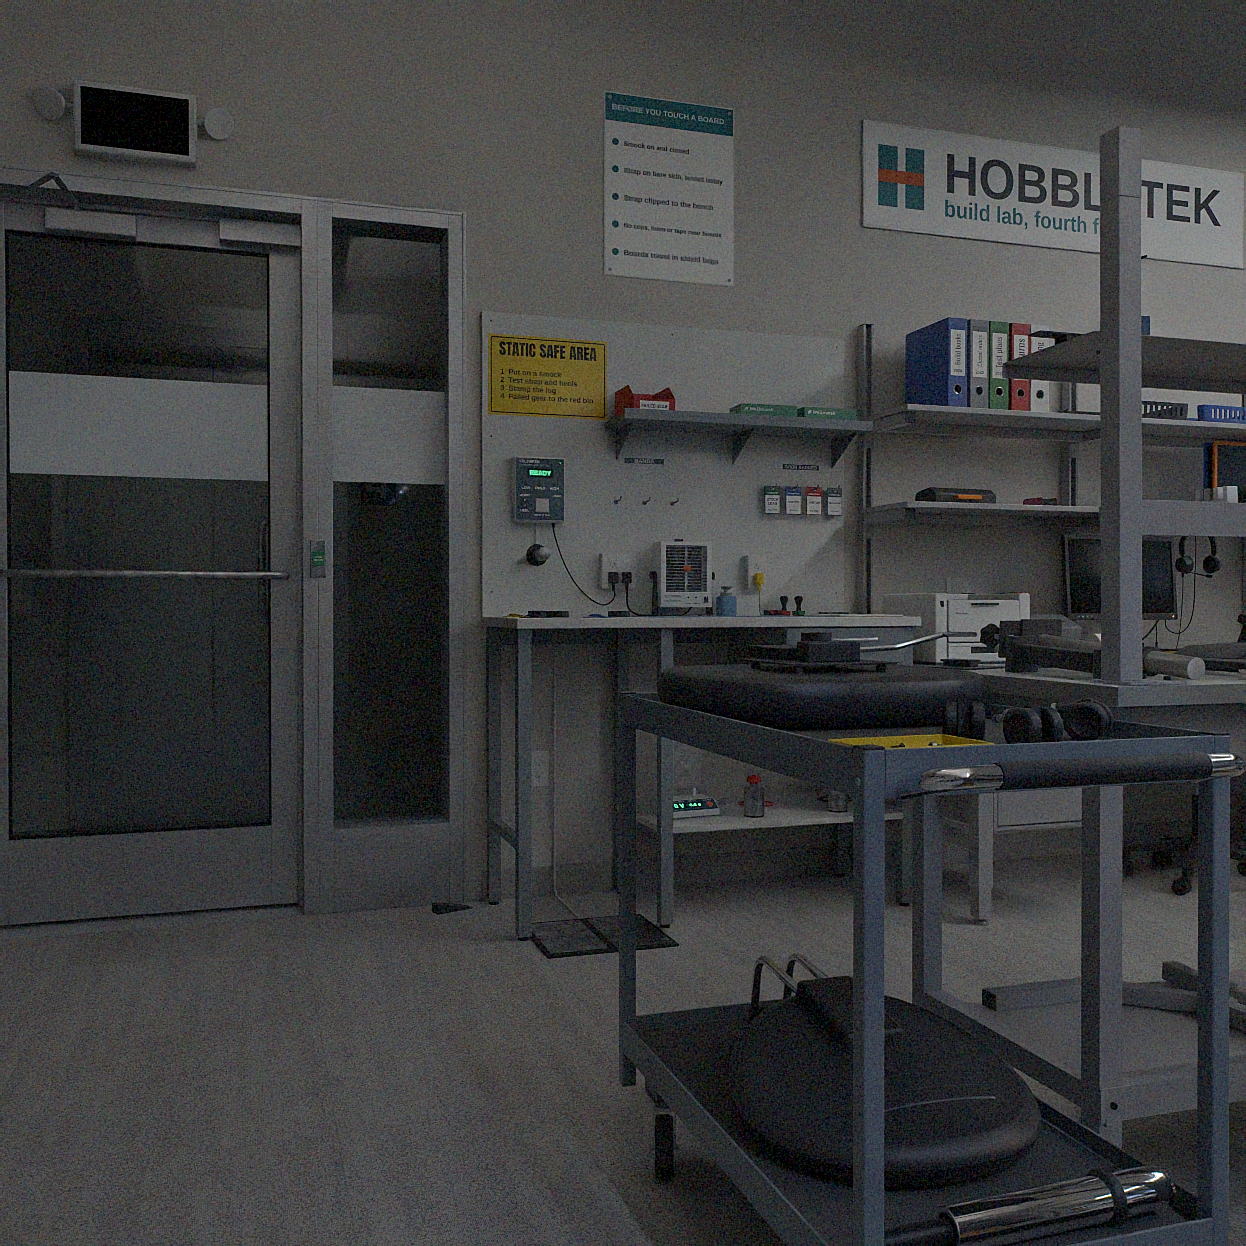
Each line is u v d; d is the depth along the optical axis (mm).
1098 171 4455
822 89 4106
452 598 3712
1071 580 4050
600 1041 2542
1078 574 4062
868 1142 1210
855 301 4154
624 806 1983
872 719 1612
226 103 3497
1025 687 1822
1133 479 1670
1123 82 4501
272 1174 1949
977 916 3464
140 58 3423
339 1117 2166
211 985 2921
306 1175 1945
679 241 3942
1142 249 4522
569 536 3815
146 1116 2172
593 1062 2425
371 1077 2349
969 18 4287
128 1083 2322
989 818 3462
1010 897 3800
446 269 3732
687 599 3814
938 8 4247
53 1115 2177
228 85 3499
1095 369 1961
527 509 3723
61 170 3354
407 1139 2076
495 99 3748
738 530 3999
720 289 3994
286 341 3664
